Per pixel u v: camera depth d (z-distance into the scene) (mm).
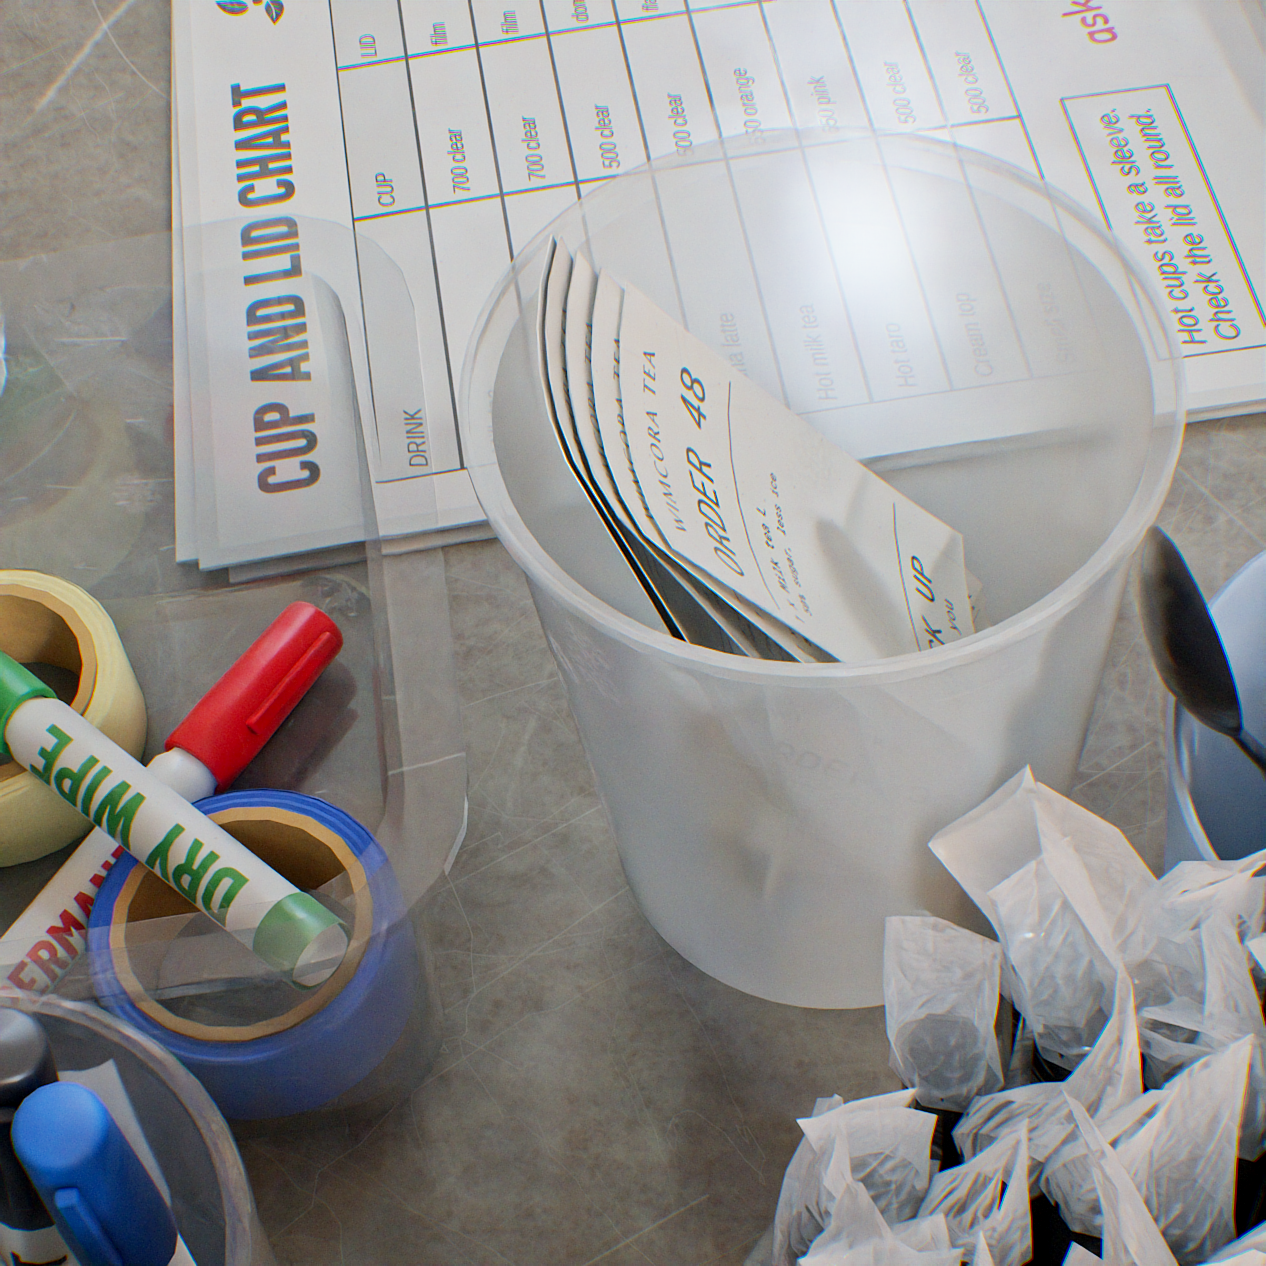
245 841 529
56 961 526
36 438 623
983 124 636
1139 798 532
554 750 556
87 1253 382
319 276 634
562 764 554
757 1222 494
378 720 566
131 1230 387
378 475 597
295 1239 504
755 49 660
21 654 580
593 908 535
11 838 544
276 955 492
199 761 545
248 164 659
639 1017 520
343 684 572
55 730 522
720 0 672
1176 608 371
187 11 694
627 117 652
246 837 528
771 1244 491
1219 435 579
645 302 441
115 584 596
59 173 673
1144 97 635
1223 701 377
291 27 686
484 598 580
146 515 605
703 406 449
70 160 675
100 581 597
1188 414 580
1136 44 645
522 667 569
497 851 545
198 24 691
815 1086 507
